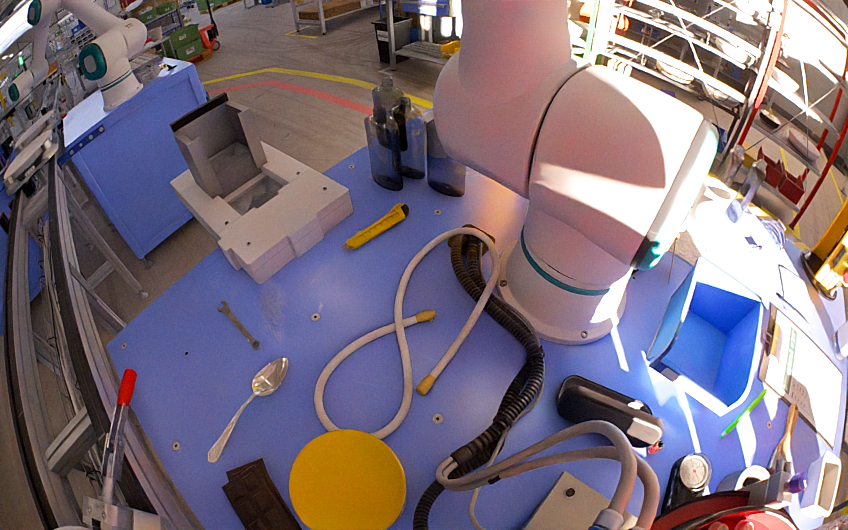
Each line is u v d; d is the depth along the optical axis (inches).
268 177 31.53
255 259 24.52
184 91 57.94
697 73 73.45
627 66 91.56
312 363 22.35
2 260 50.76
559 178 15.42
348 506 13.11
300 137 98.23
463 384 21.30
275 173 30.48
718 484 15.67
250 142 29.00
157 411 20.07
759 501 6.17
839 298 22.59
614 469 17.53
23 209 35.35
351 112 105.53
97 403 16.60
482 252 27.06
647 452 17.84
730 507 7.00
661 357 17.78
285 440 19.39
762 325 22.02
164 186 65.73
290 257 27.23
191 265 70.82
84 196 93.72
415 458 18.78
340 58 138.50
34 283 62.28
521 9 11.73
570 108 13.62
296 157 91.95
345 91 115.75
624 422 16.74
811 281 24.06
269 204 27.96
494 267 23.87
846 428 15.58
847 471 30.54
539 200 17.38
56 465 15.30
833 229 22.20
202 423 19.79
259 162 30.94
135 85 50.45
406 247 27.78
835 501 27.98
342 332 23.63
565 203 16.08
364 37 157.05
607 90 13.17
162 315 24.70
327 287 25.81
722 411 16.14
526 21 12.19
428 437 19.48
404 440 19.41
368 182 32.65
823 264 22.43
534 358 20.43
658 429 15.86
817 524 10.69
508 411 18.59
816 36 76.58
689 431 18.17
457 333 23.35
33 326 61.52
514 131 15.68
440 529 16.40
